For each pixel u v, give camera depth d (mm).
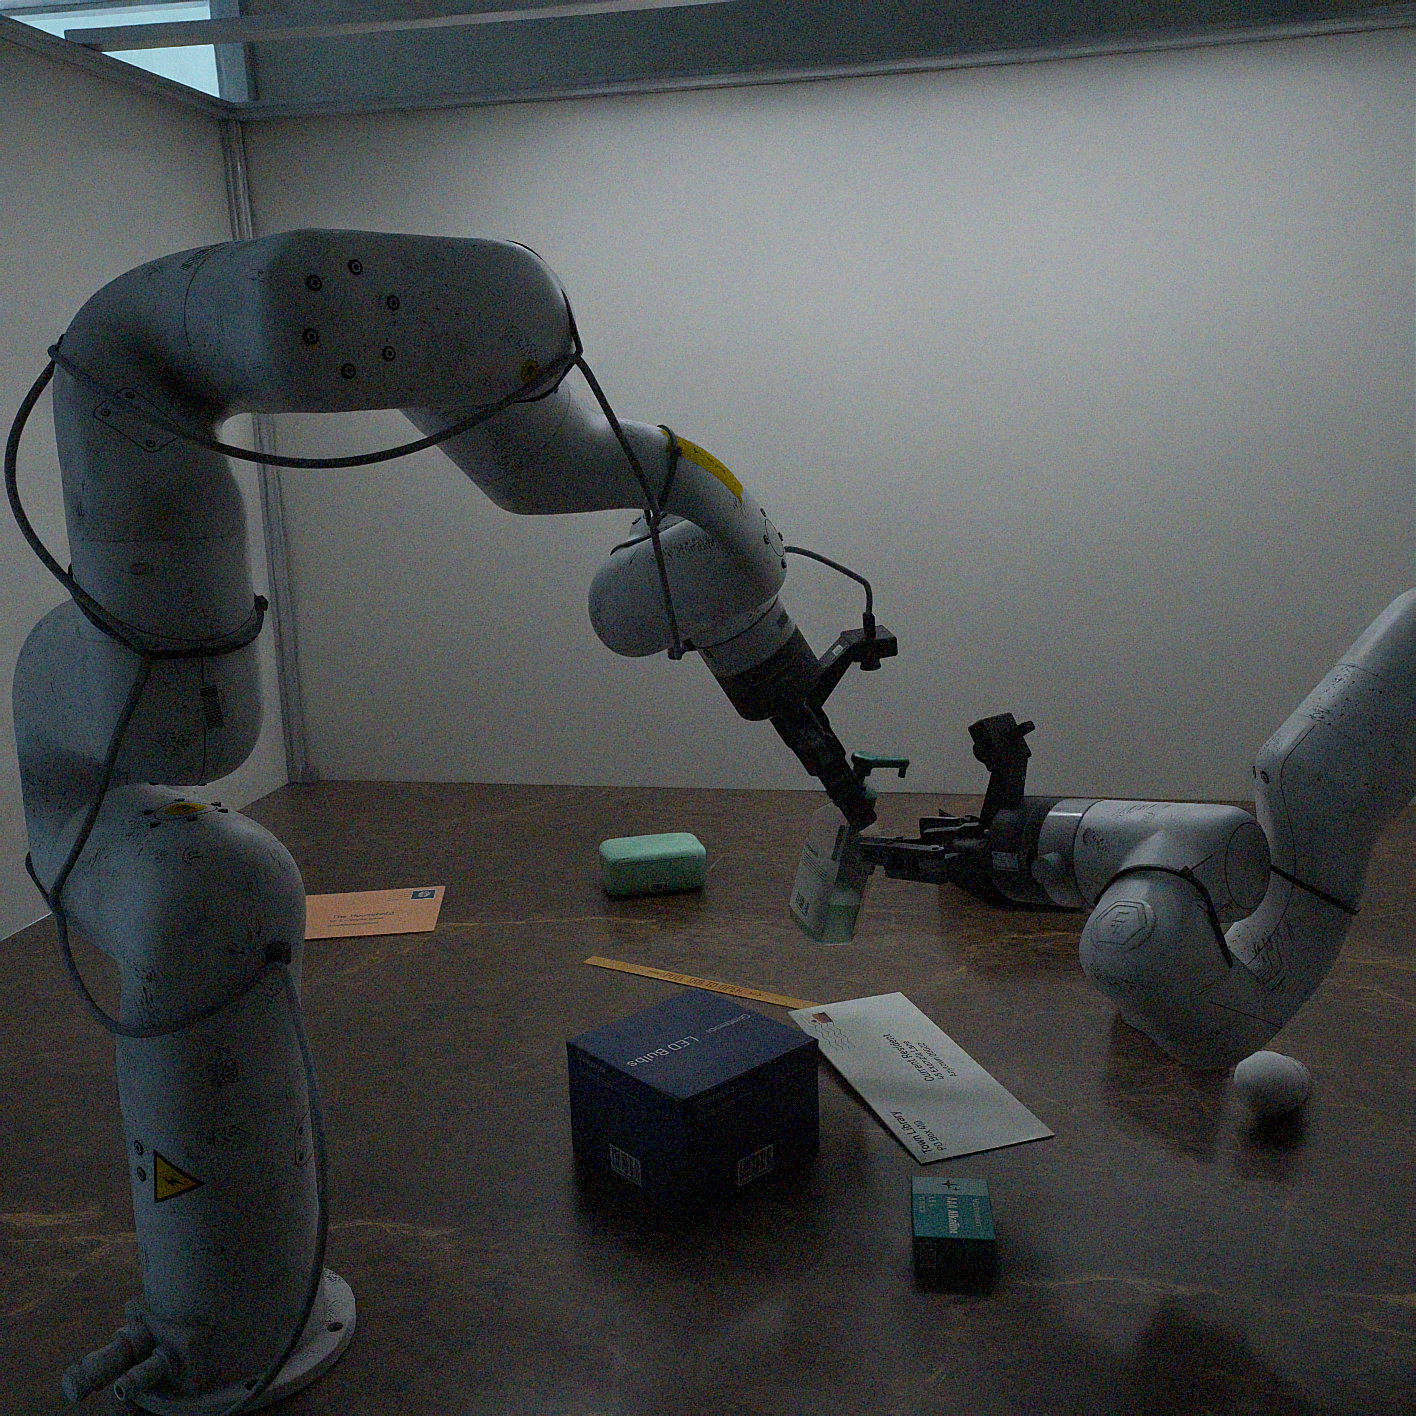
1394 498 1681
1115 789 1818
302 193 1862
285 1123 766
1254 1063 1005
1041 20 1976
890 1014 1186
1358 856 860
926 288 1734
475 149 1806
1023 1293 835
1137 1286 839
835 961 1325
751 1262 871
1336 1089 1062
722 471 920
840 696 1863
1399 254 1627
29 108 1490
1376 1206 914
